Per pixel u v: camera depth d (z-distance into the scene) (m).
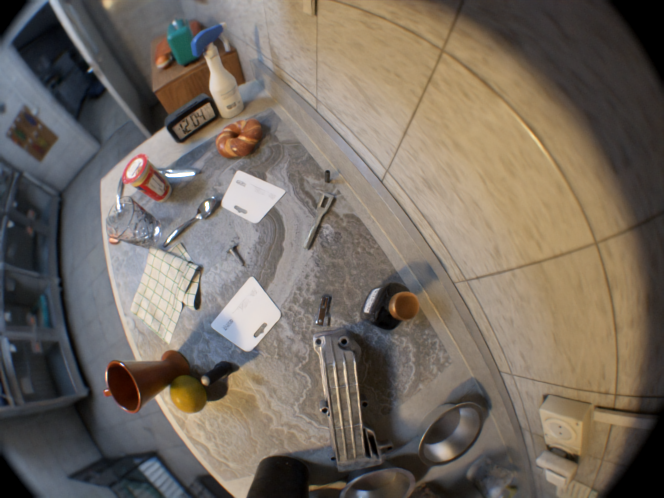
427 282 0.335
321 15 0.184
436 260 0.302
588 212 0.073
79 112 2.012
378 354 0.330
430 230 0.291
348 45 0.196
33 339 0.527
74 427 0.617
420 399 0.306
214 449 0.267
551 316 0.135
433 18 0.095
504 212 0.159
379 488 0.244
